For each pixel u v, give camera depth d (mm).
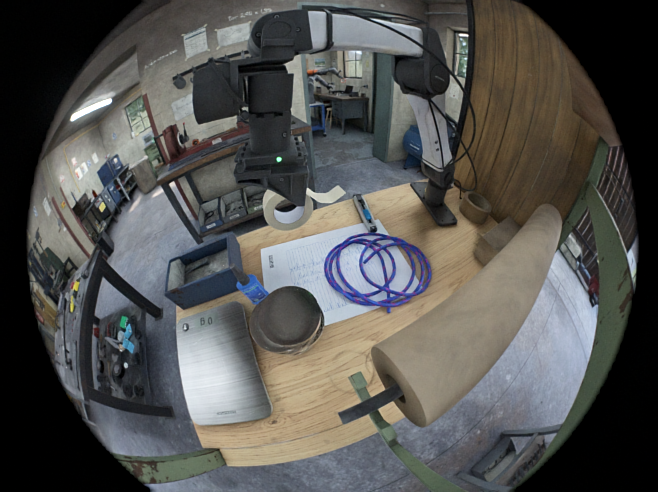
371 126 3415
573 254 1090
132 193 3018
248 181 235
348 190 2120
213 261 404
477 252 379
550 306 949
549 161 232
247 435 175
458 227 453
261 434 181
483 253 362
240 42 877
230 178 1829
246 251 427
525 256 145
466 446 472
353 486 422
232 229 1790
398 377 108
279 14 88
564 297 936
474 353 96
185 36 540
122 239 1846
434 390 86
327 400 228
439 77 196
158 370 823
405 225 462
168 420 562
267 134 201
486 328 105
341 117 3247
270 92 161
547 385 476
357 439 180
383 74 1717
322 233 452
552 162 223
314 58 3245
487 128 388
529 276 127
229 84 135
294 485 422
